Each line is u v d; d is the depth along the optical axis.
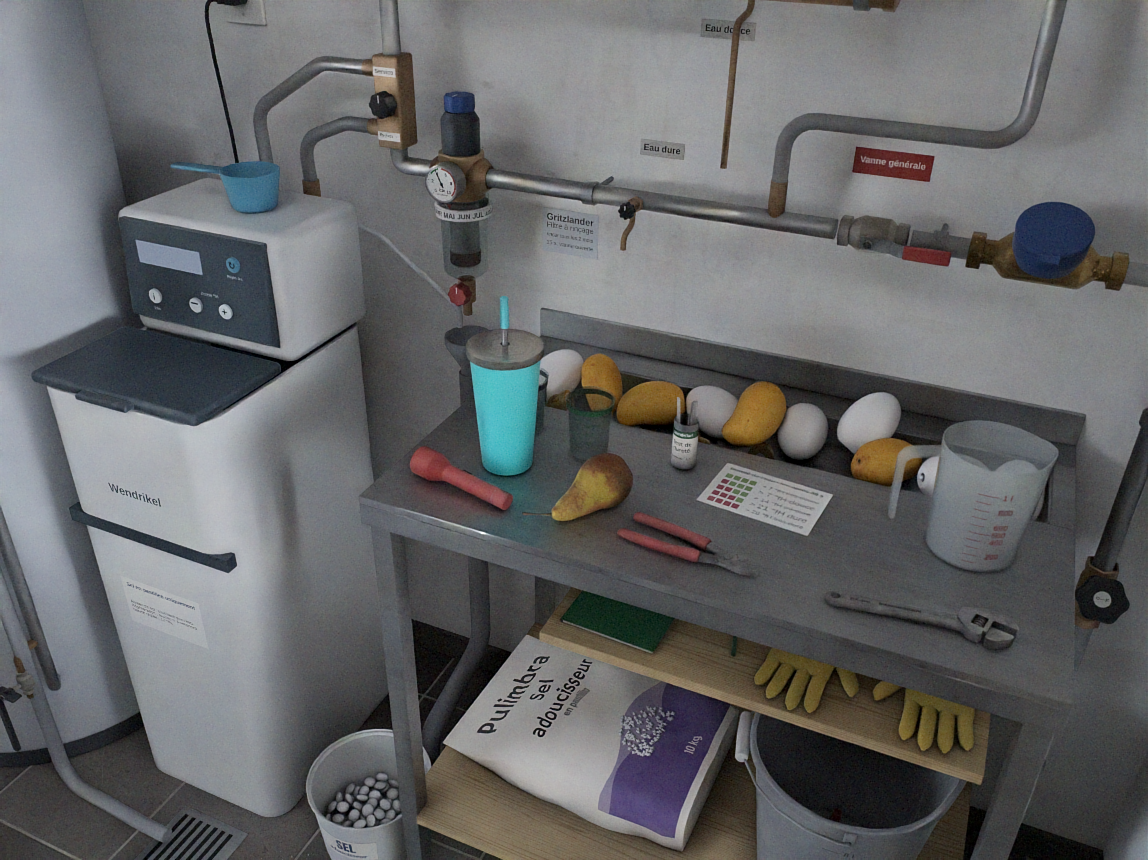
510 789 1.653
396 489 1.303
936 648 1.057
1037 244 1.199
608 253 1.606
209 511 1.499
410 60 1.515
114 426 1.488
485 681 2.171
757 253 1.501
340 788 1.851
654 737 1.631
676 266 1.567
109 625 1.897
